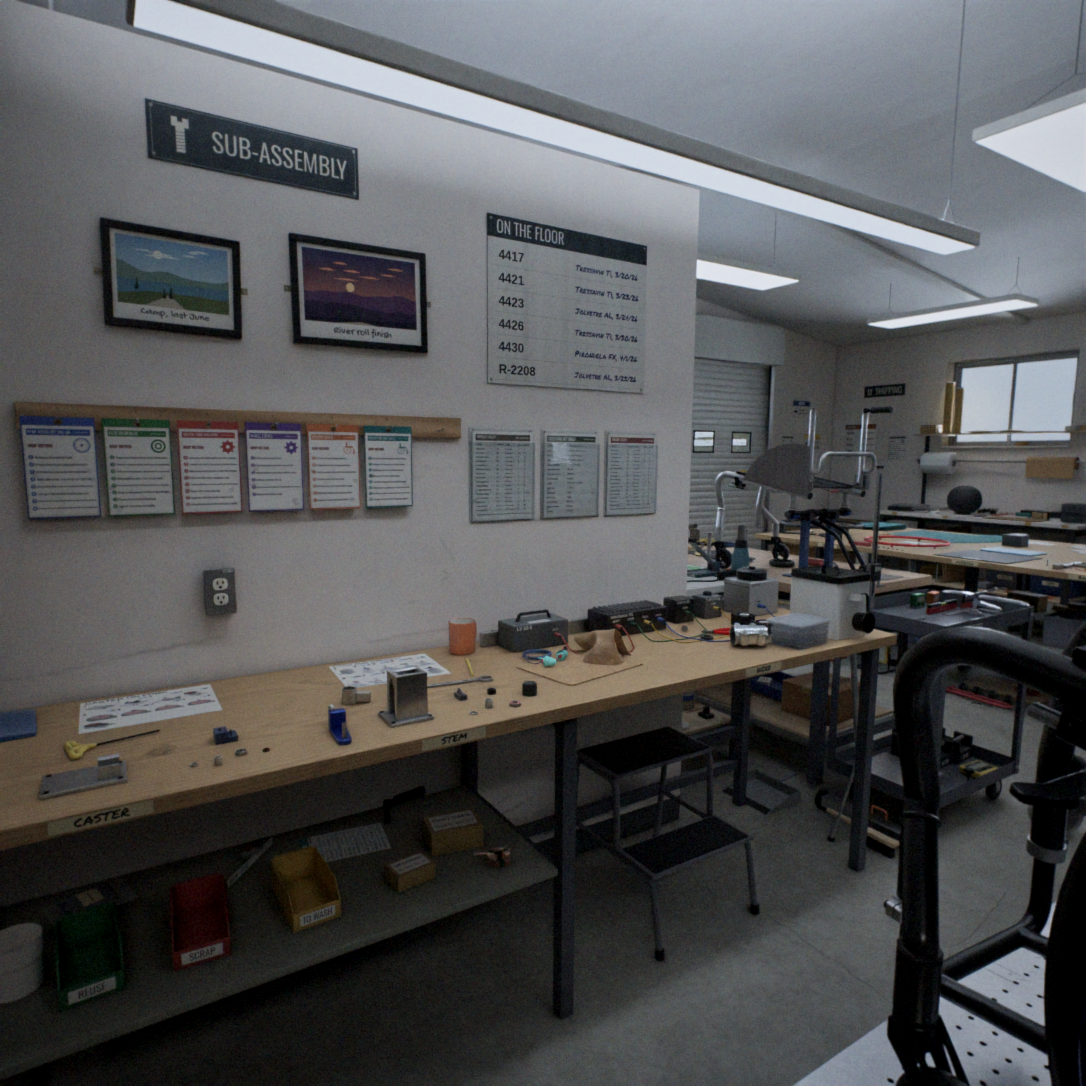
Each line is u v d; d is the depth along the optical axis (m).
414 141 1.992
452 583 2.208
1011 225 4.913
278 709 1.651
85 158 1.602
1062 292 6.048
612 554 2.531
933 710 2.613
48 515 1.618
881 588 3.141
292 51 1.228
